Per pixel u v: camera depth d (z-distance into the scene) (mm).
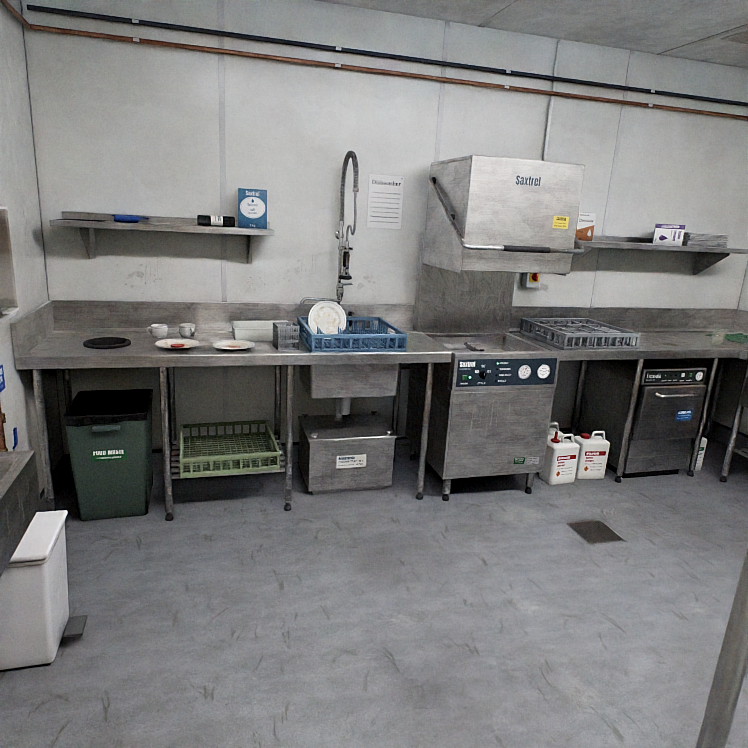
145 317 3162
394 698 1911
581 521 3120
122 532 2776
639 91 3559
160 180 3019
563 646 2190
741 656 690
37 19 2698
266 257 3269
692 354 3451
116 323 3131
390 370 3057
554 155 3566
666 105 3676
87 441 2737
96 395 3063
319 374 2958
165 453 2801
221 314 3267
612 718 1881
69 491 3134
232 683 1934
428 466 3705
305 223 3276
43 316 2854
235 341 2964
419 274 3474
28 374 2673
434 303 3517
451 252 3011
